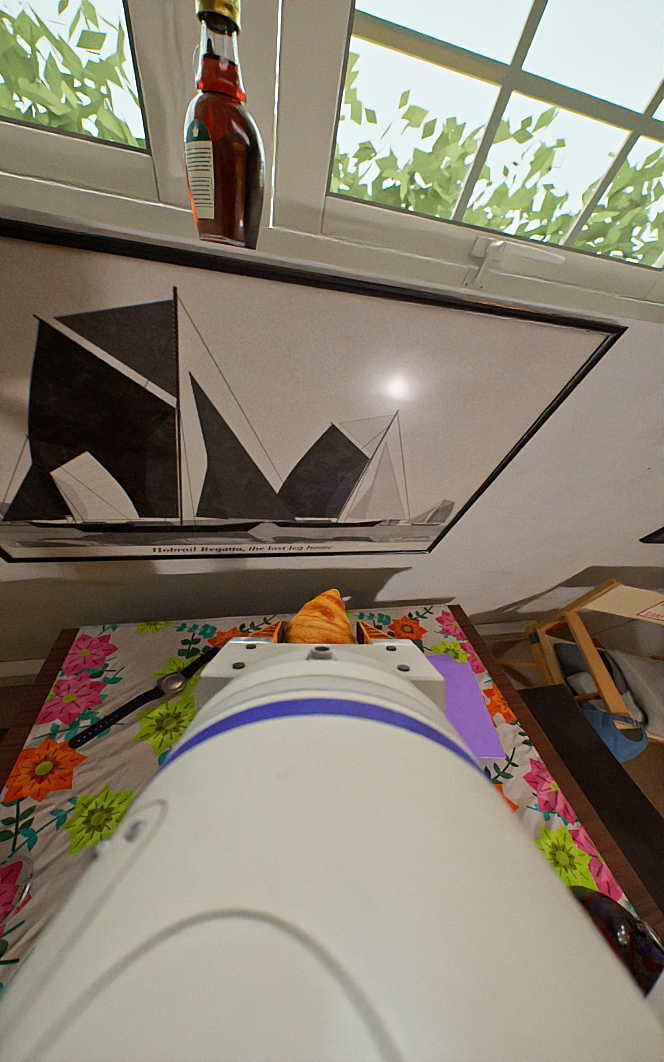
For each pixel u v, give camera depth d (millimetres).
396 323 341
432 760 67
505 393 432
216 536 618
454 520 674
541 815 438
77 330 309
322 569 811
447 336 359
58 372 338
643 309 573
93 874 52
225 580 793
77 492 480
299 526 626
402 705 88
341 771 58
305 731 70
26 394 352
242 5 295
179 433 418
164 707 486
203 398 383
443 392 418
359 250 453
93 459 435
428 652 624
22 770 407
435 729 82
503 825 57
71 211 387
